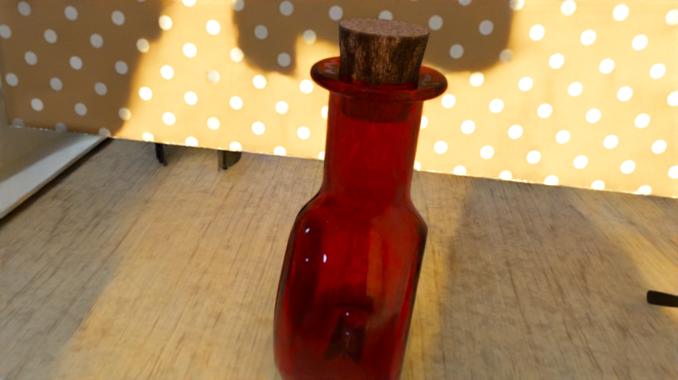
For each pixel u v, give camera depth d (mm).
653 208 367
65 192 323
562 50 250
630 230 336
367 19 172
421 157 275
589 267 295
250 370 209
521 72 255
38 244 273
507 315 252
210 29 259
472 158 273
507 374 218
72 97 277
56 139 373
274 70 264
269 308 243
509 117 264
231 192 340
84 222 295
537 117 263
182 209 316
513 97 260
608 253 309
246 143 280
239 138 279
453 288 268
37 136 356
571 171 272
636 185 272
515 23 248
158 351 214
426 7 248
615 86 255
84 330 221
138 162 368
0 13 264
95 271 257
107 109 278
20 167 331
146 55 266
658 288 282
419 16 250
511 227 328
